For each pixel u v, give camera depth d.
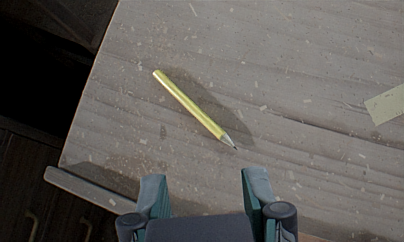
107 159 0.373
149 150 0.372
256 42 0.392
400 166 0.347
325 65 0.379
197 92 0.384
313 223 0.340
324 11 0.394
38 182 0.934
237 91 0.380
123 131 0.379
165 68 0.394
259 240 0.227
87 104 0.391
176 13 0.409
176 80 0.389
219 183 0.357
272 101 0.374
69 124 1.363
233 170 0.360
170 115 0.380
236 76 0.384
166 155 0.369
